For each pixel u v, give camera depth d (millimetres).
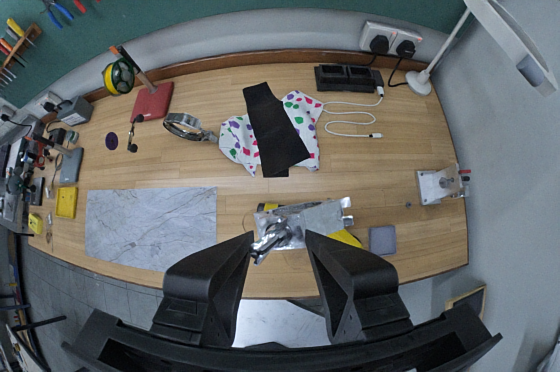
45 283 1071
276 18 413
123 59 353
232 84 542
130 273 424
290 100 492
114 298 1103
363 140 495
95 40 314
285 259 434
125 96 556
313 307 1110
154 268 428
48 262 1135
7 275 830
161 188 475
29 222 423
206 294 62
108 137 364
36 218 432
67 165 485
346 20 411
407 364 51
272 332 459
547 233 172
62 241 439
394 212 451
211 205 463
